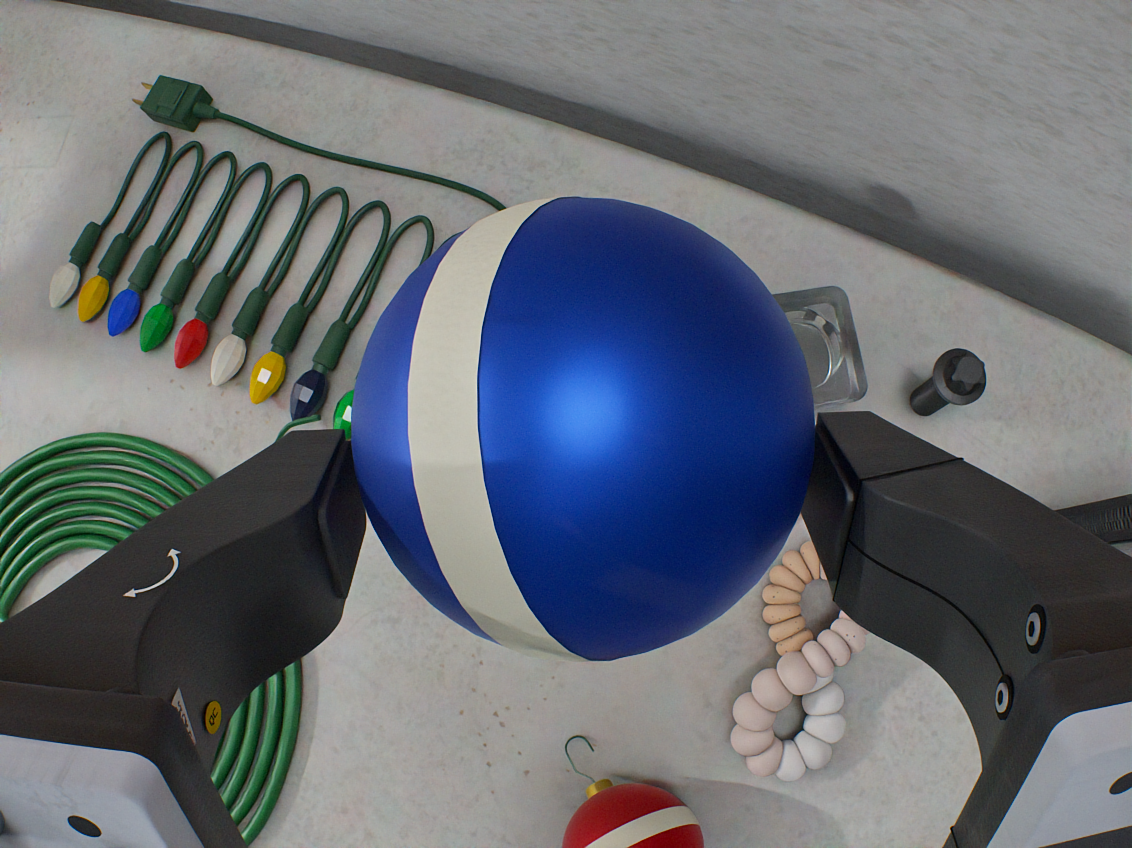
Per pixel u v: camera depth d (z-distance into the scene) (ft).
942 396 1.221
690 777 1.337
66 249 1.643
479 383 0.314
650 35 1.315
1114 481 1.343
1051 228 1.300
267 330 1.553
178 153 1.630
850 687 1.336
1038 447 1.371
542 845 1.339
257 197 1.608
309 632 0.363
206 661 0.317
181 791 0.197
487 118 1.585
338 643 1.435
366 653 1.427
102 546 1.485
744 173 1.638
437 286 0.343
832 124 1.338
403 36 1.632
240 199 1.612
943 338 1.423
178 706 0.288
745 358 0.327
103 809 0.176
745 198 1.506
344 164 1.600
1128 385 1.370
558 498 0.309
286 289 1.564
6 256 1.663
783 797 1.314
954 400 1.213
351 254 1.562
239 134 1.641
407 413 0.331
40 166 1.697
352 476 0.405
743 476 0.324
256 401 1.487
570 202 0.369
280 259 1.570
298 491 0.353
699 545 0.323
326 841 1.373
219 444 1.523
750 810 1.316
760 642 1.366
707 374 0.316
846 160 1.425
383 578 1.448
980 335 1.417
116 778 0.175
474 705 1.394
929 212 1.456
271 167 1.617
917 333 1.429
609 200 0.377
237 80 1.669
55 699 0.196
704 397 0.314
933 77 1.098
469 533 0.322
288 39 1.828
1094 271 1.347
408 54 1.704
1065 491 1.352
